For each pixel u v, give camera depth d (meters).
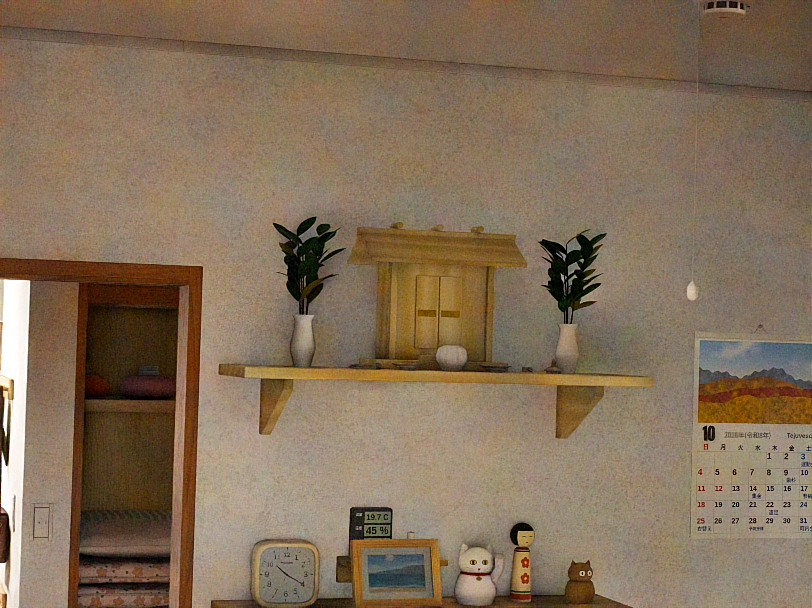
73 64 3.253
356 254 3.364
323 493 3.385
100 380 6.345
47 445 5.546
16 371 5.931
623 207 3.586
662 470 3.604
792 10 2.852
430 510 3.450
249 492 3.341
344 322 3.403
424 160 3.458
